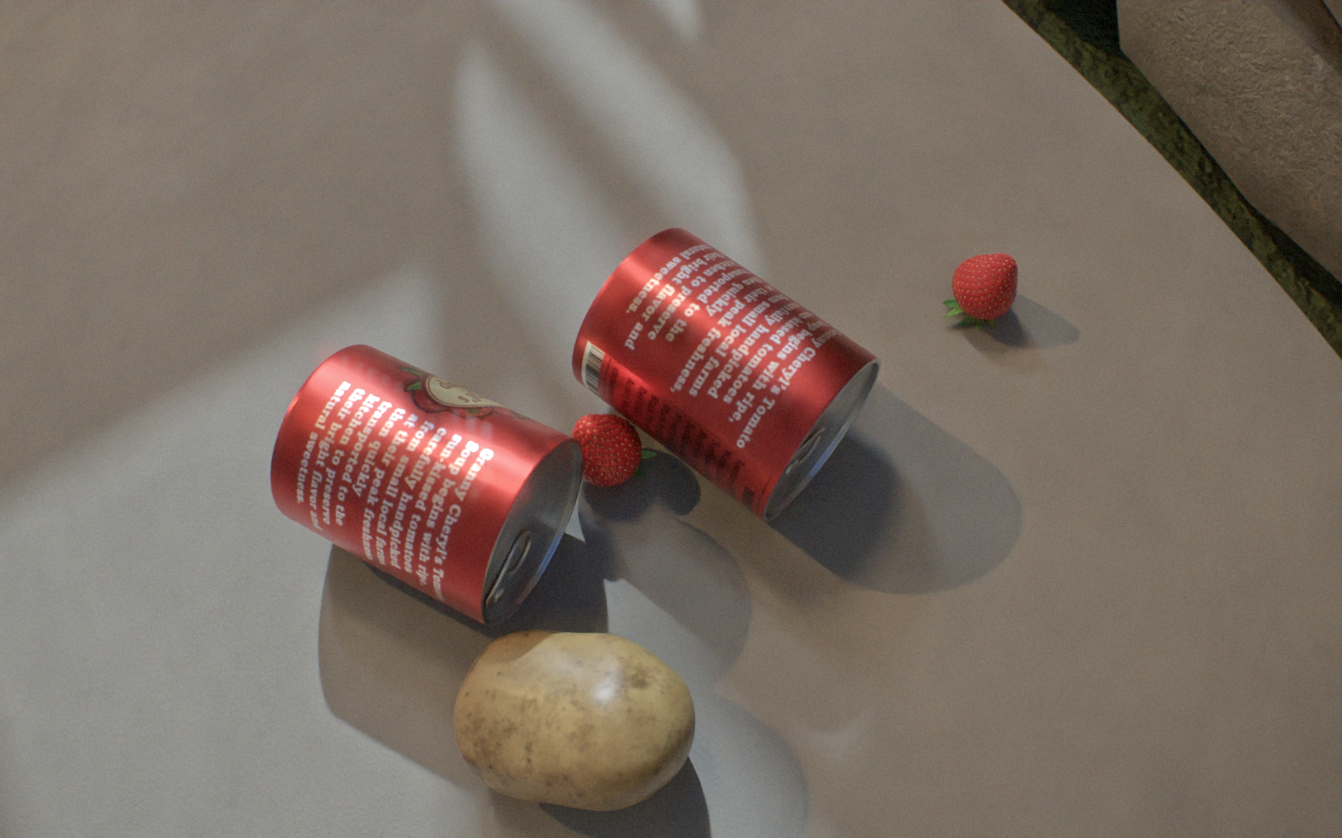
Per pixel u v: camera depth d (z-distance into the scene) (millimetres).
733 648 432
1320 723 406
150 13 633
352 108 577
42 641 430
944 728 414
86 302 519
